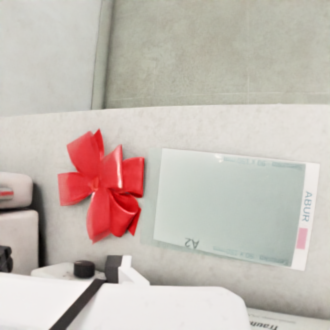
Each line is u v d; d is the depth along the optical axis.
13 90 1.131
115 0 1.546
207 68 1.299
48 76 1.265
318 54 1.082
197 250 0.323
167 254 0.339
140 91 1.453
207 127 0.321
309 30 1.096
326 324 0.236
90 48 1.452
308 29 1.098
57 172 0.421
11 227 0.367
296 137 0.279
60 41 1.299
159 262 0.343
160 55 1.407
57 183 0.420
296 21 1.120
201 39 1.313
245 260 0.298
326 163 0.265
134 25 1.482
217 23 1.279
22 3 1.114
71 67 1.366
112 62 1.536
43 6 1.201
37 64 1.212
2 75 1.084
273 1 1.163
